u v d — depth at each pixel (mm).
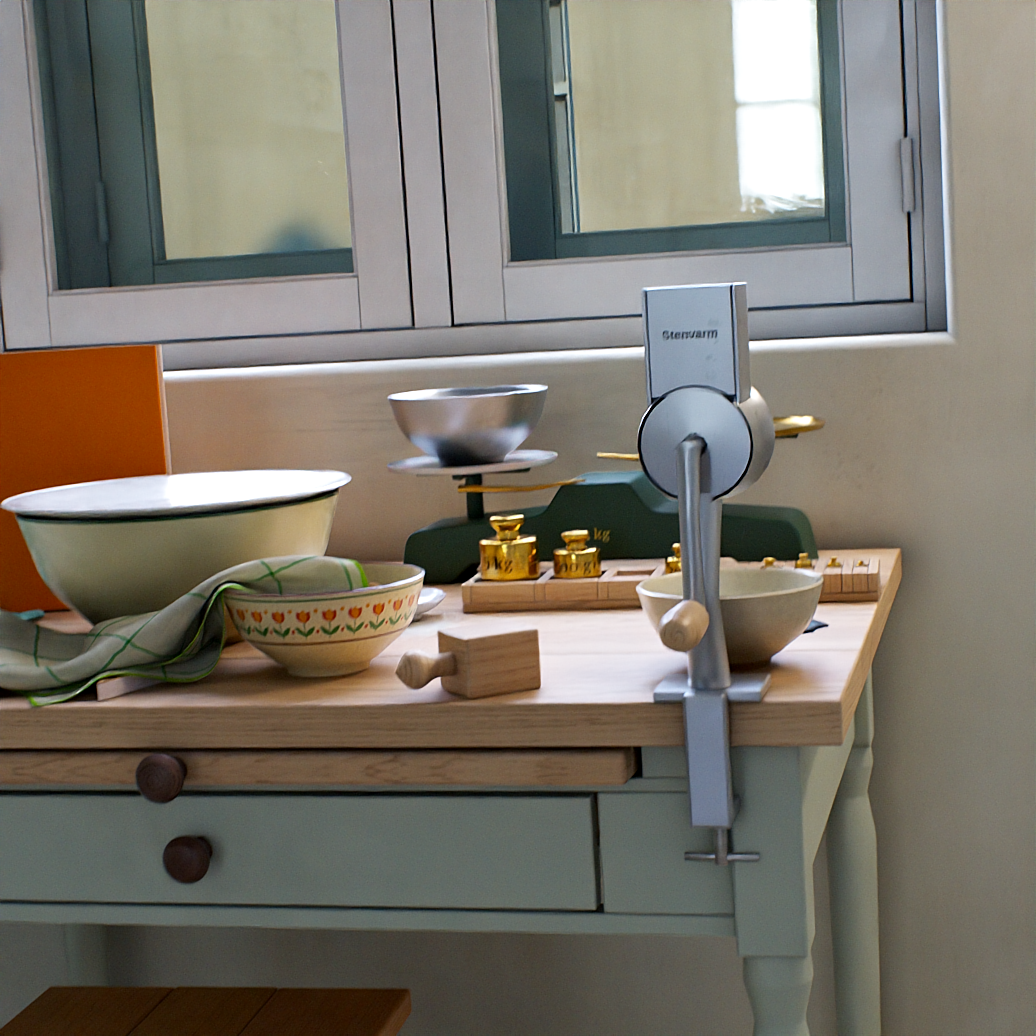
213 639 1482
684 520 1219
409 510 2015
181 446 2063
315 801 1383
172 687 1424
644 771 1327
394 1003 1608
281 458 2039
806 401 1907
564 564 1665
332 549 2039
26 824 1438
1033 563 1878
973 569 1892
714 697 1254
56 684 1419
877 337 1893
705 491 1255
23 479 1792
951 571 1897
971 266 1854
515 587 1656
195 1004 1633
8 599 1805
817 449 1911
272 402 2033
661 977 2020
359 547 2032
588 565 1664
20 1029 1600
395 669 1441
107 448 1792
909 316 1942
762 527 1757
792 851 1298
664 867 1333
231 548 1507
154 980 2154
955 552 1894
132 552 1493
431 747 1338
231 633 1569
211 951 2134
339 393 2015
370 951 2090
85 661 1415
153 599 1513
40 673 1417
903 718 1927
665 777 1325
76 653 1506
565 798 1341
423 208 2045
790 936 1307
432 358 2041
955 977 1949
